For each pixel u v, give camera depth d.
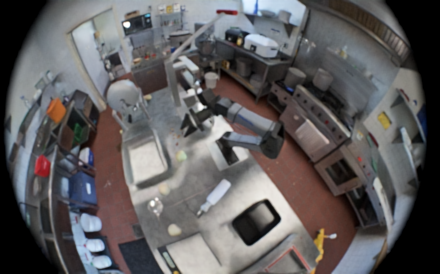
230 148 0.660
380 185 0.441
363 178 0.667
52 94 0.840
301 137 1.468
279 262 0.313
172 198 0.546
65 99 1.056
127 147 0.682
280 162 1.626
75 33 0.790
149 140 0.745
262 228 0.459
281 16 1.259
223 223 0.483
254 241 0.397
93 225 0.741
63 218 0.340
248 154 0.713
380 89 0.548
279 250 0.339
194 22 1.971
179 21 1.751
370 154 0.662
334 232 0.843
